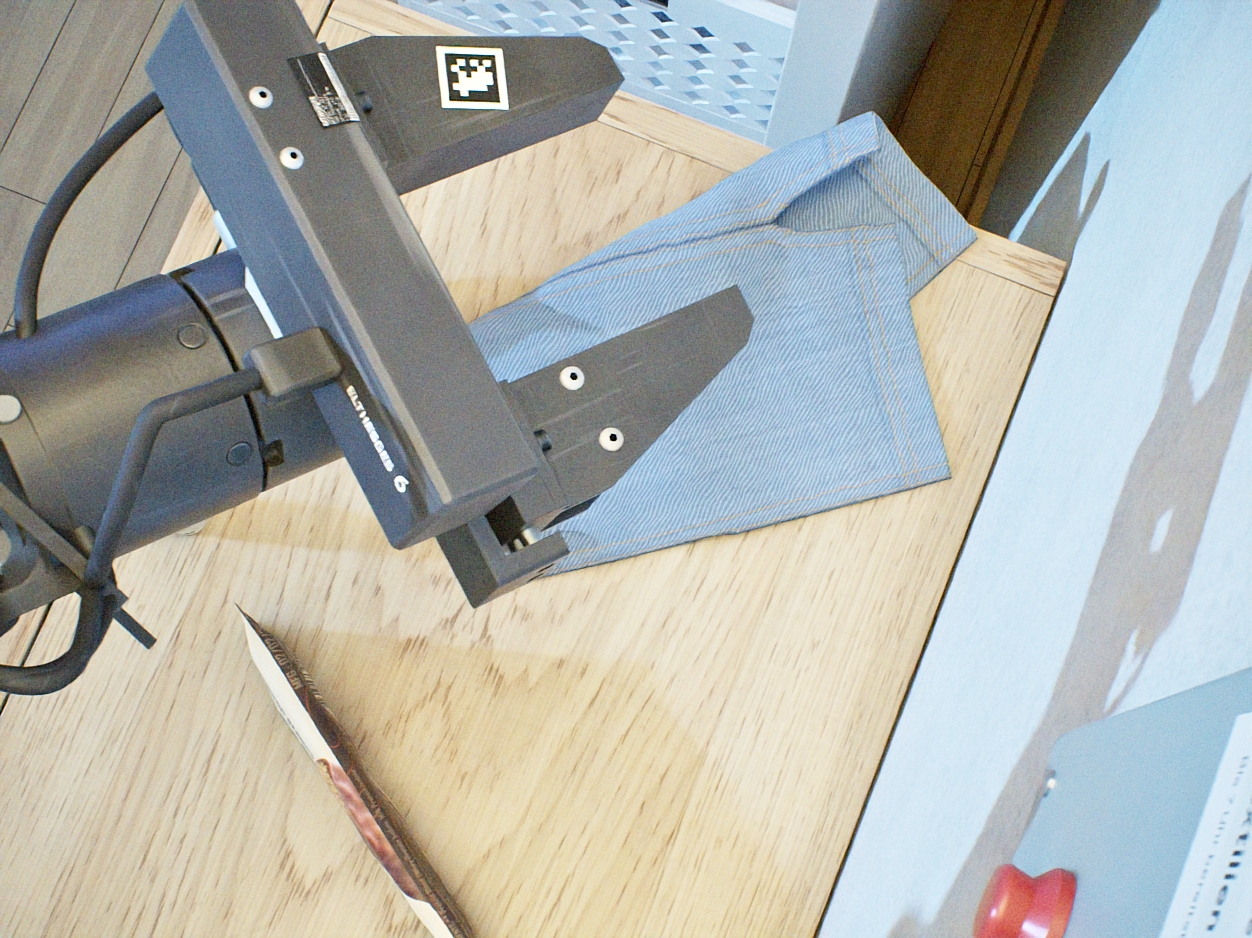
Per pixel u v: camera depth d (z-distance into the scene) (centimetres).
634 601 91.3
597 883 88.9
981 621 77.8
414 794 89.4
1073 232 99.5
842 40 108.2
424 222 94.5
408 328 44.0
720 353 53.1
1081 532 63.9
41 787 89.1
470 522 49.7
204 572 91.1
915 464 92.5
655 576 91.5
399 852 83.2
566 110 54.5
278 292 45.3
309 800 89.3
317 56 45.4
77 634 45.1
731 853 89.2
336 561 91.3
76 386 46.1
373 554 91.4
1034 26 183.0
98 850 88.7
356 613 90.9
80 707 89.8
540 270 94.2
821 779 89.9
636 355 52.4
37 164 178.4
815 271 93.3
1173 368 59.6
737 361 92.7
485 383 44.5
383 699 90.2
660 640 91.0
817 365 93.0
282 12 45.4
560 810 89.4
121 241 177.2
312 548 91.4
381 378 43.4
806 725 90.4
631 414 51.9
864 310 93.5
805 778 89.9
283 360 43.6
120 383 46.4
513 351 91.4
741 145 95.6
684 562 91.7
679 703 90.5
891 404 93.0
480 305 93.8
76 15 181.1
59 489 45.9
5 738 89.5
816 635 91.2
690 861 89.1
